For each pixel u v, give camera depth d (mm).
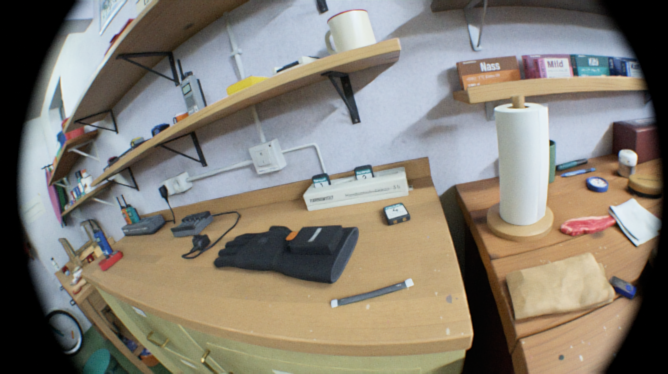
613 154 432
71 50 712
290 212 645
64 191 1377
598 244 245
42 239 1120
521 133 303
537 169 313
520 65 458
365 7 492
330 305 309
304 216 598
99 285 507
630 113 367
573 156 500
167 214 908
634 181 262
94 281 523
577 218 322
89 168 1030
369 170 583
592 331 144
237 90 482
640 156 316
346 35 404
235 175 763
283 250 404
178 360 583
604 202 311
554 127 490
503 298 268
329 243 357
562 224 331
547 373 141
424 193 534
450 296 263
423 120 578
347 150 652
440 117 565
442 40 488
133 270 543
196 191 834
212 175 786
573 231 291
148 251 652
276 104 640
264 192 739
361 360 283
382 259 371
